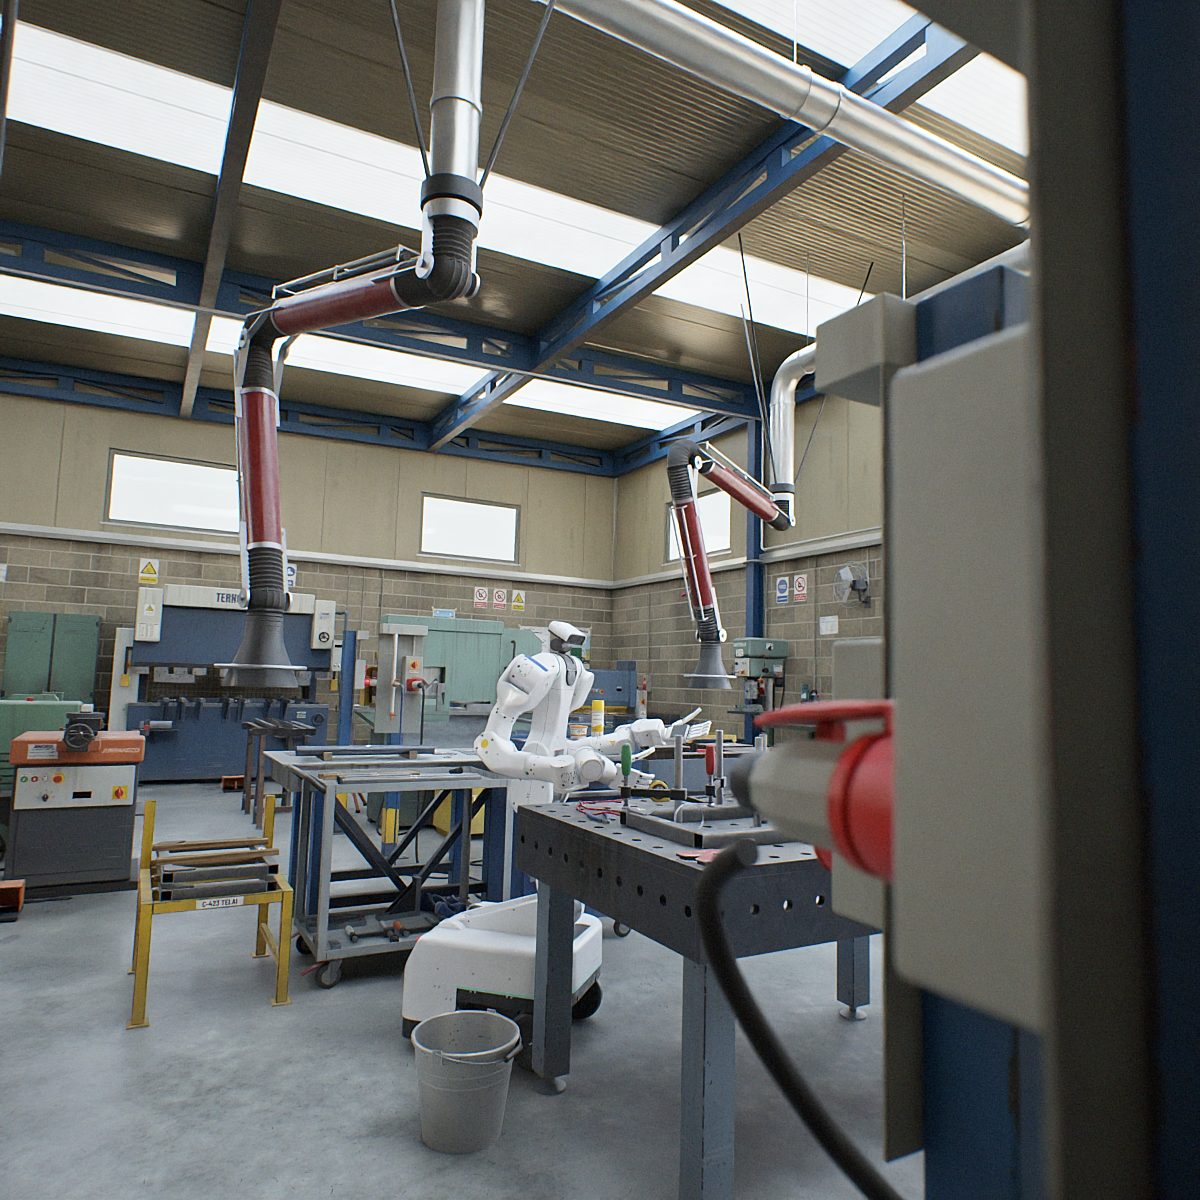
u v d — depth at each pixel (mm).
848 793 368
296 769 3525
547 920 2549
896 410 327
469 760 4212
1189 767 237
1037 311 244
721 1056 1860
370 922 3774
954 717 294
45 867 4532
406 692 5762
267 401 3898
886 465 745
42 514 9580
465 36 2899
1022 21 256
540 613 12593
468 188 2840
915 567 313
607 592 13199
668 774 4982
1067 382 248
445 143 2854
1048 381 243
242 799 7552
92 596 9742
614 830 2261
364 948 3350
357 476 11399
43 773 4536
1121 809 246
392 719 5786
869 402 856
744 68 3559
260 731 6803
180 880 3011
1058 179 253
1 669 9265
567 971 2559
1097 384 256
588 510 13165
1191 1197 229
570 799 3928
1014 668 275
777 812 412
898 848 311
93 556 9775
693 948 1809
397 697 5814
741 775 452
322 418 11220
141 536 10018
